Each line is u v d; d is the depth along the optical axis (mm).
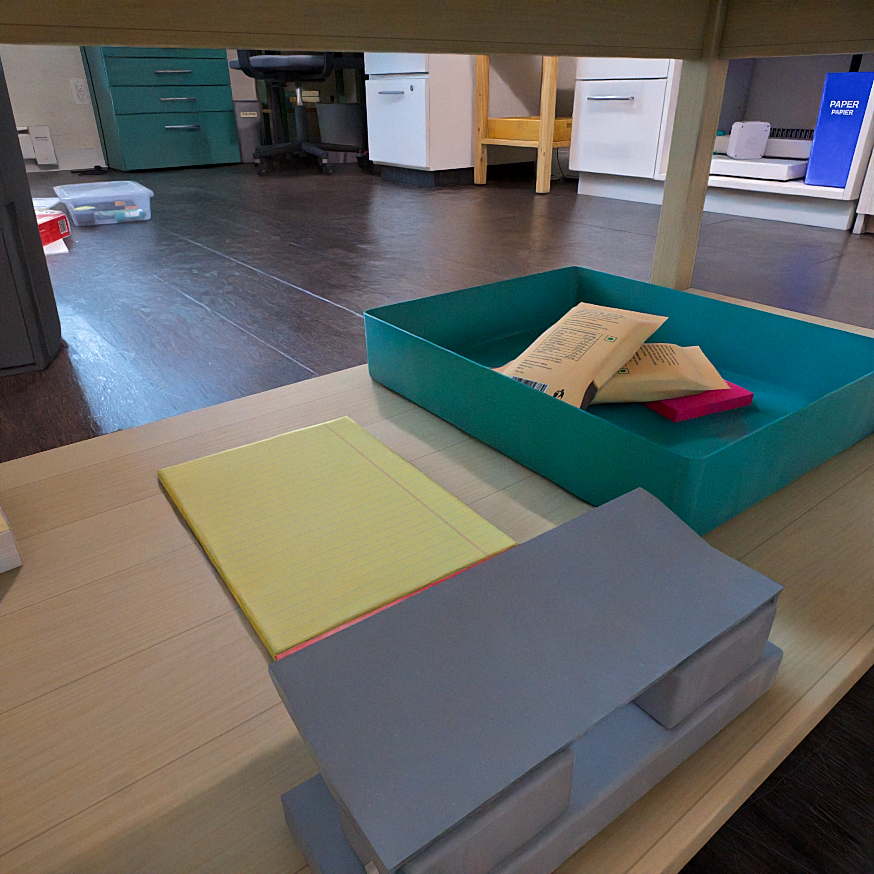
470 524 375
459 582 243
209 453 465
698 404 500
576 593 247
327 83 4015
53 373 923
